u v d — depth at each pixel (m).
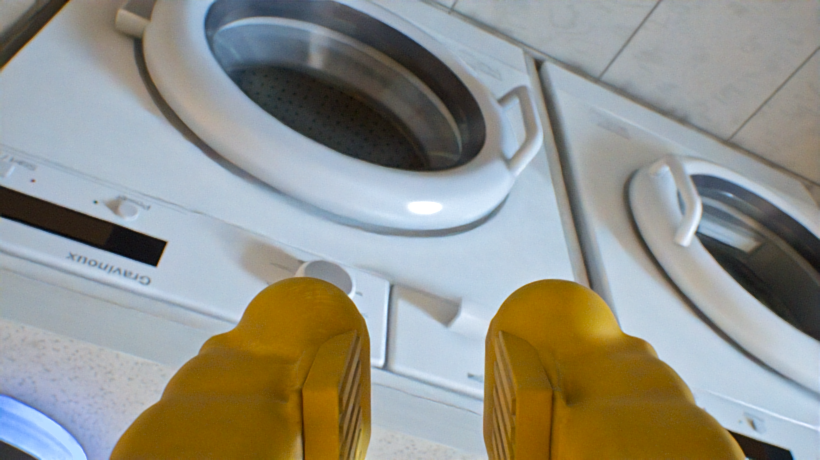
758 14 1.234
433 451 0.518
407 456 0.522
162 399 0.117
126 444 0.102
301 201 0.699
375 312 0.615
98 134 0.626
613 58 1.293
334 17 0.951
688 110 1.360
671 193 0.979
